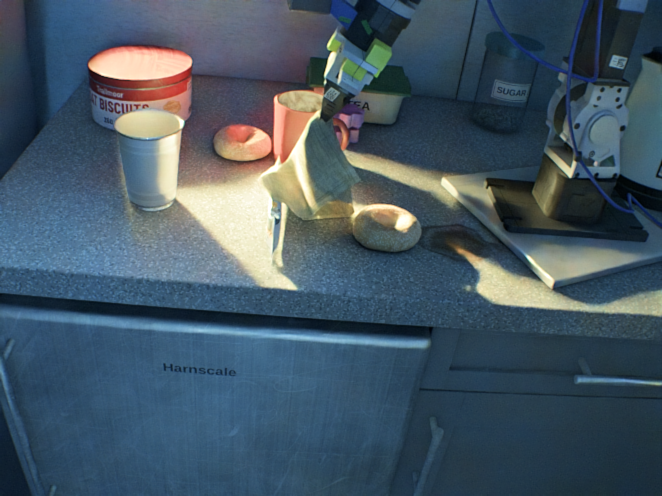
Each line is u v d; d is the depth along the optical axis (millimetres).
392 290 729
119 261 714
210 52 1177
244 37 1163
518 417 904
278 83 1199
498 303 731
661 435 957
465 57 1199
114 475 901
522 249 805
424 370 843
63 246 724
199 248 752
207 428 841
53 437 851
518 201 885
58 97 1216
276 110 893
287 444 863
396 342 761
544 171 873
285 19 1146
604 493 1042
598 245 835
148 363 770
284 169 806
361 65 636
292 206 771
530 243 819
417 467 964
